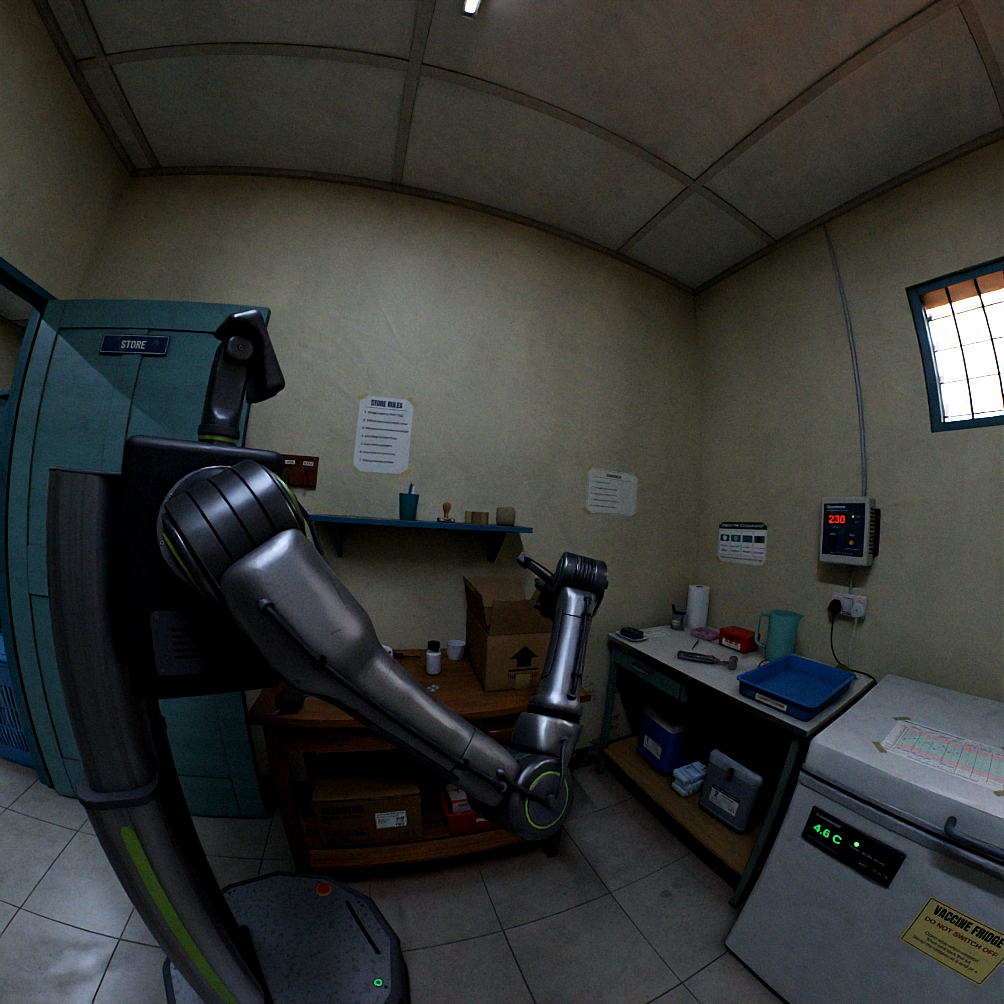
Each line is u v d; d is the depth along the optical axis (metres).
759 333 1.556
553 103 0.873
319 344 1.196
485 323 1.455
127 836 0.207
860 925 0.320
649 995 0.467
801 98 0.626
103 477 0.262
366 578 1.274
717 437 1.832
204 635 0.296
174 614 0.274
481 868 0.967
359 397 1.262
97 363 0.742
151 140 0.653
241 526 0.233
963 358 0.725
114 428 0.790
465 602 1.422
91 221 0.658
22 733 0.596
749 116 0.775
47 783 0.531
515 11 0.528
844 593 1.131
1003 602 0.590
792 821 0.575
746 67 0.594
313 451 1.200
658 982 0.505
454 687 1.048
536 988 0.513
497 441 1.478
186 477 0.282
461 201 1.378
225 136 0.791
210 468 0.284
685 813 1.091
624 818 1.253
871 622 1.015
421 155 1.110
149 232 0.850
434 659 1.120
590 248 1.667
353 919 0.533
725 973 0.490
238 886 0.509
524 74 0.757
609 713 1.593
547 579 0.627
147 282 0.881
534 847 1.090
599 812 1.299
